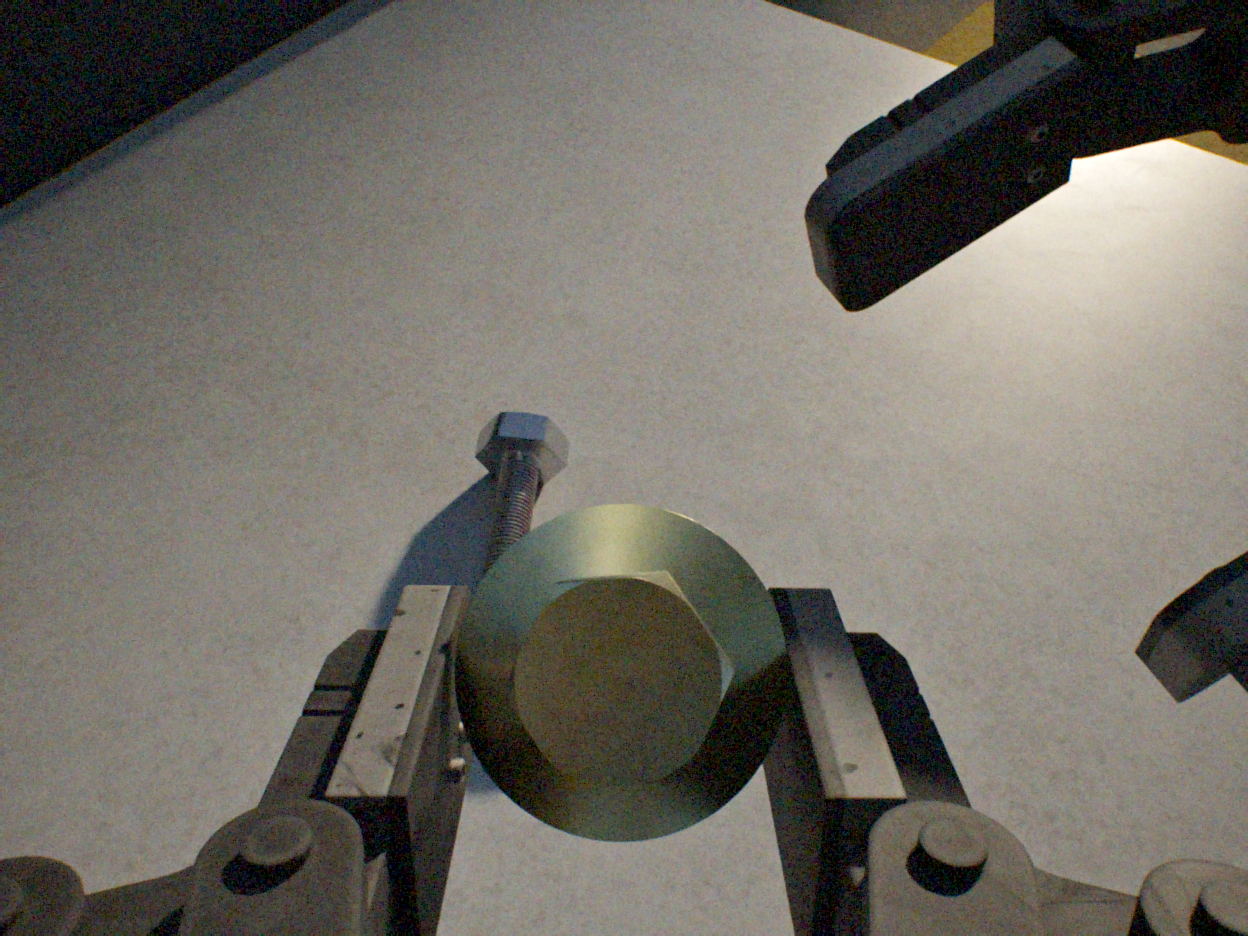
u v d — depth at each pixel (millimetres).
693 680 91
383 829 85
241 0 686
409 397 530
